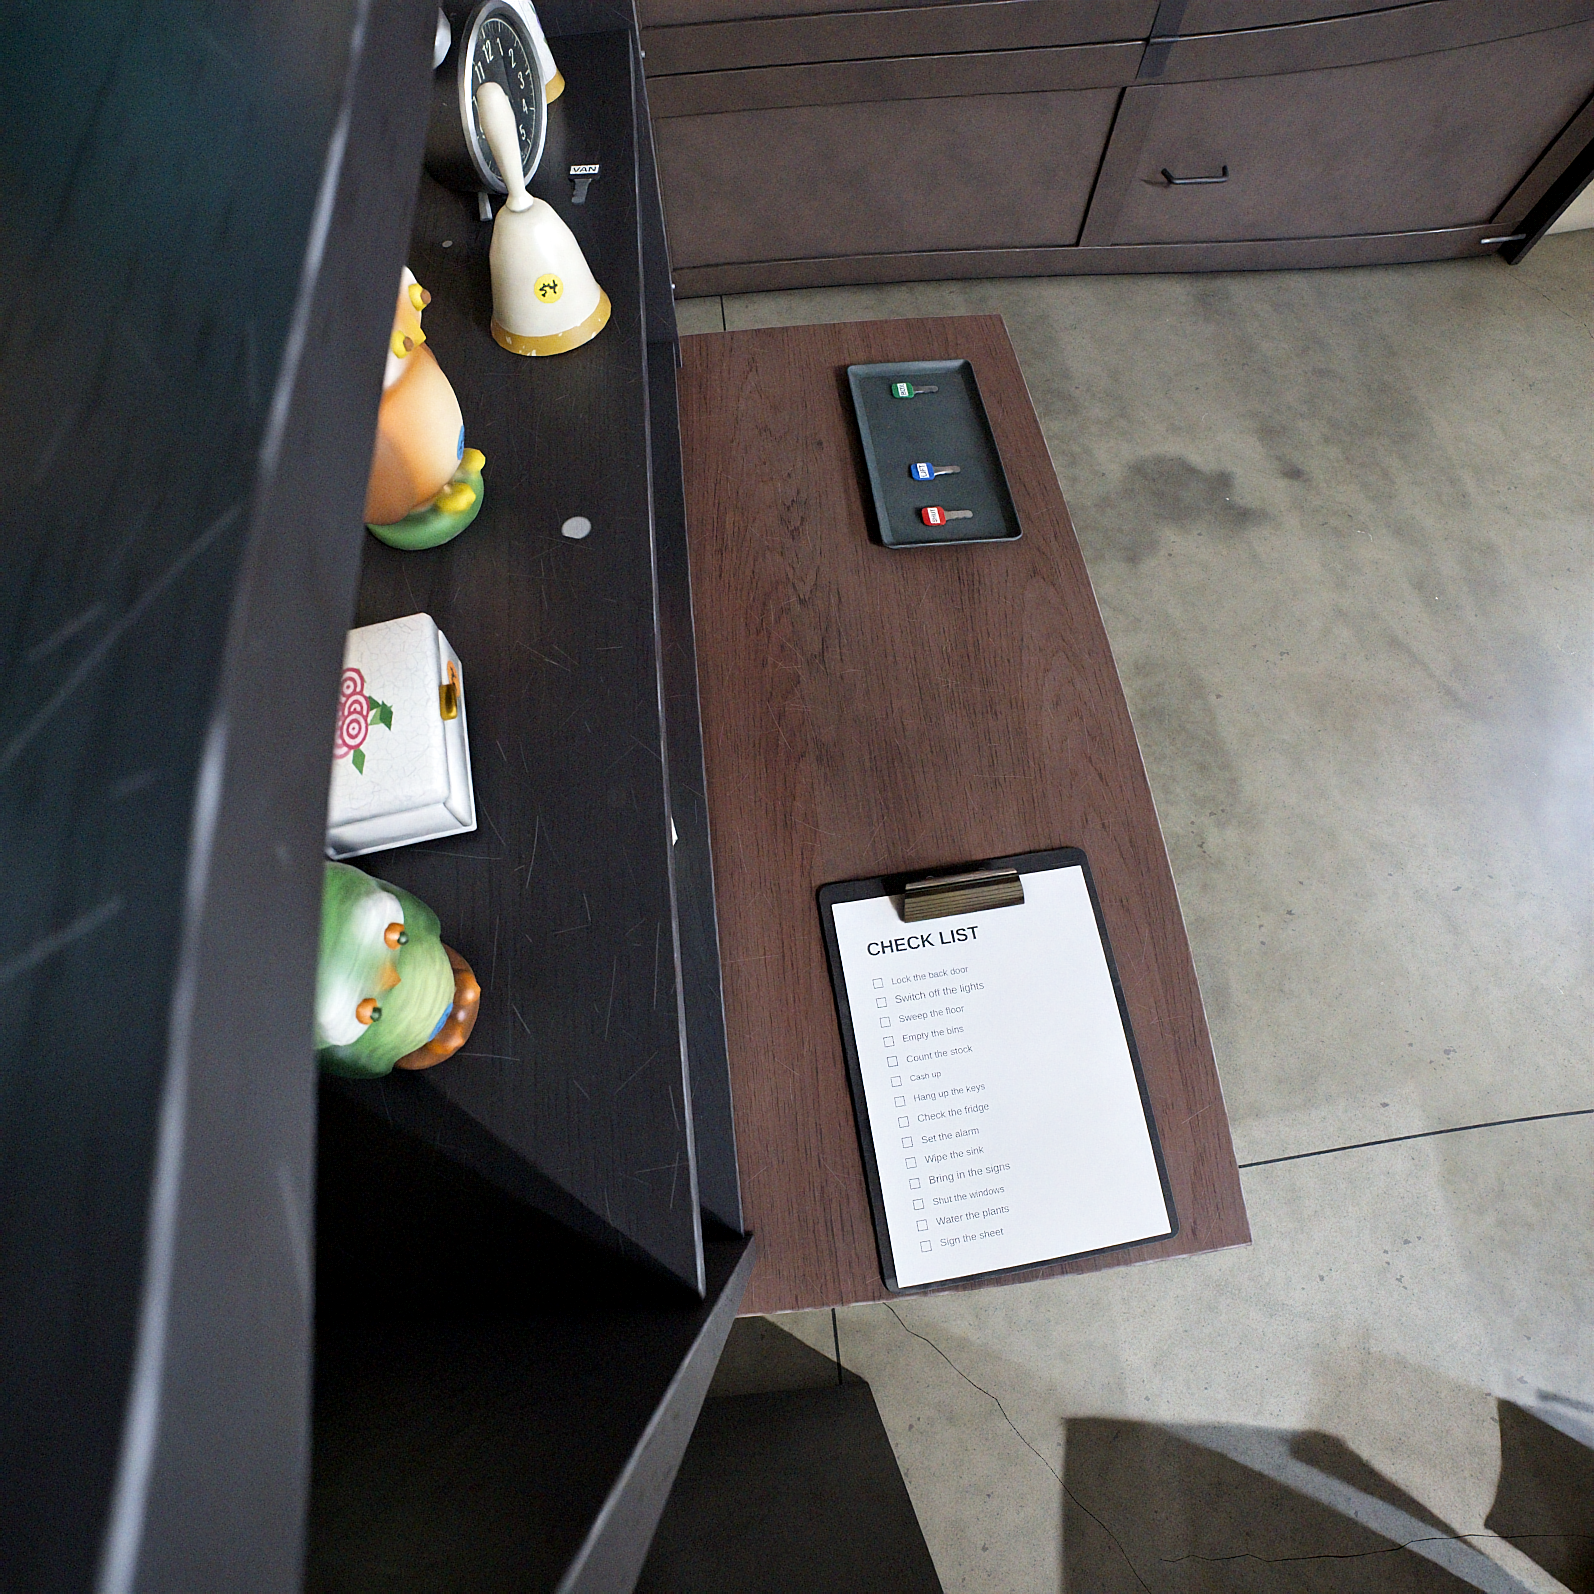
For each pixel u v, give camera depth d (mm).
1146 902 724
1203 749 1756
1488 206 2164
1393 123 1952
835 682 805
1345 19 1746
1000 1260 626
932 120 1873
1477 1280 1382
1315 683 1805
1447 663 1817
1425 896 1629
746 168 1948
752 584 846
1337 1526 1266
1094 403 2102
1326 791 1716
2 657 63
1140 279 2275
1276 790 1719
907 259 2200
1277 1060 1531
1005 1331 1391
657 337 914
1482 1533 1260
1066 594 834
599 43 626
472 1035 357
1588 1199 1421
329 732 78
